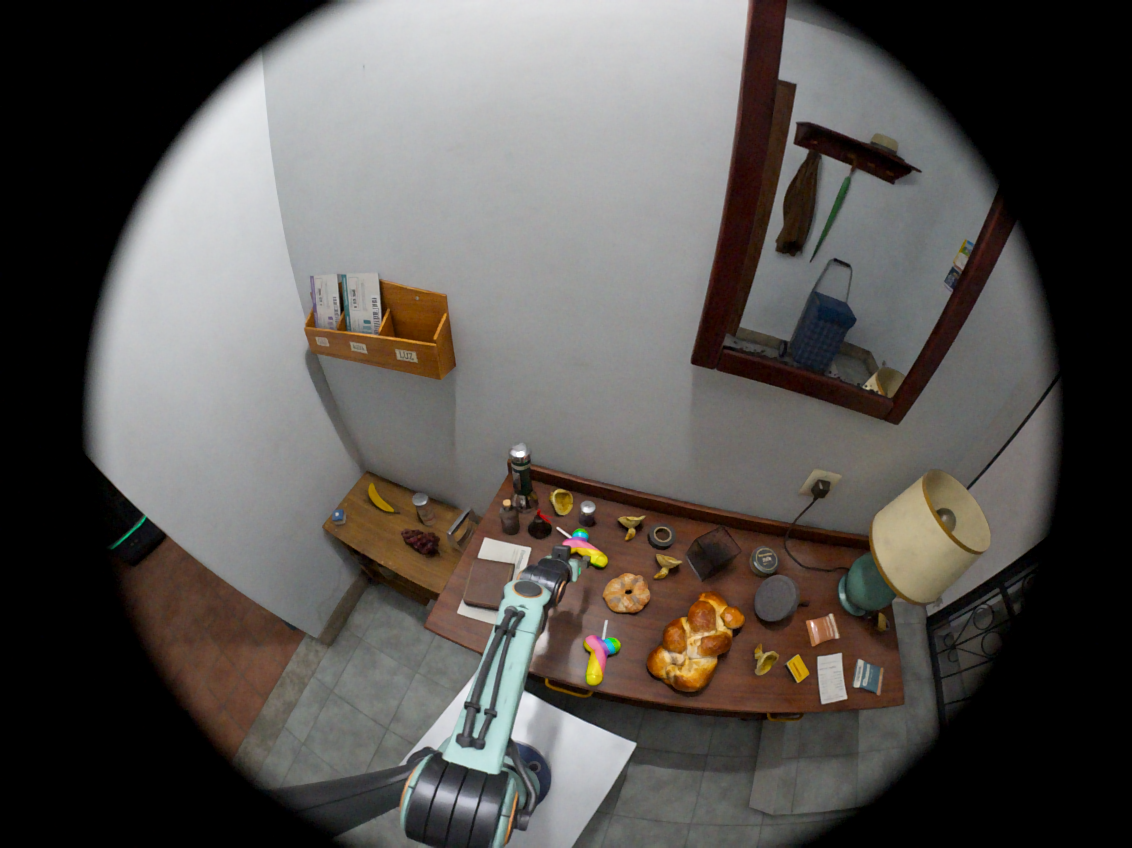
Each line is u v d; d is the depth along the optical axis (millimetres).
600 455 775
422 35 280
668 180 392
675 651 494
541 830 327
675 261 470
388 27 265
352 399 958
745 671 489
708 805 629
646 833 567
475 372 730
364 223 555
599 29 254
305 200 538
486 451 891
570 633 571
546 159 415
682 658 488
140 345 321
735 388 571
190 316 429
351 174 482
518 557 692
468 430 860
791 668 466
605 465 791
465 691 564
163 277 334
